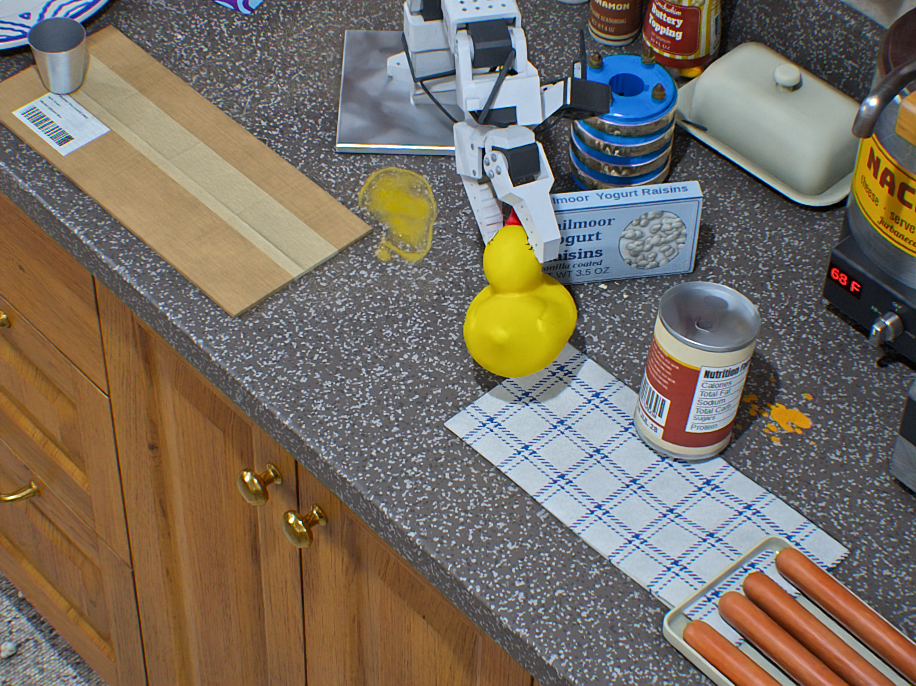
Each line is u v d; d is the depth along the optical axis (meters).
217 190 1.897
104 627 2.440
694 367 1.637
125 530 2.214
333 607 1.901
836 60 1.958
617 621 1.602
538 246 1.668
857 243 1.763
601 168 1.877
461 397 1.747
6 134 1.947
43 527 2.421
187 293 1.819
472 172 1.696
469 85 1.660
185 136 1.943
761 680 1.538
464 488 1.684
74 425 2.197
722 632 1.588
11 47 1.998
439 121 1.955
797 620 1.573
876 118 1.553
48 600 2.529
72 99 1.973
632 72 1.873
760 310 1.819
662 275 1.845
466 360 1.774
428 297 1.821
